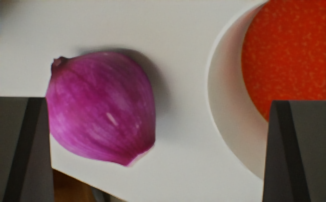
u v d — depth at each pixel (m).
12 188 0.089
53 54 0.602
